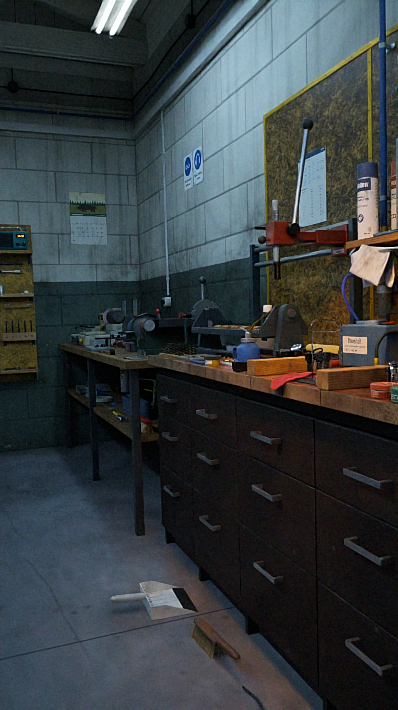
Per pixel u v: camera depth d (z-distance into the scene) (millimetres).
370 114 2126
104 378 5049
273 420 1690
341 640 1428
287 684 1710
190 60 3766
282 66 2721
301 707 1610
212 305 2815
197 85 3680
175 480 2548
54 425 4920
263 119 2867
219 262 3511
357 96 2194
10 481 3920
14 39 4272
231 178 3291
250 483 1854
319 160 2443
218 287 3542
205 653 1875
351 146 2243
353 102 2218
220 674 1767
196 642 1937
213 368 1999
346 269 2314
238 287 3284
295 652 1643
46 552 2721
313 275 2534
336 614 1442
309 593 1556
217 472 2101
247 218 3136
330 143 2368
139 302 5121
